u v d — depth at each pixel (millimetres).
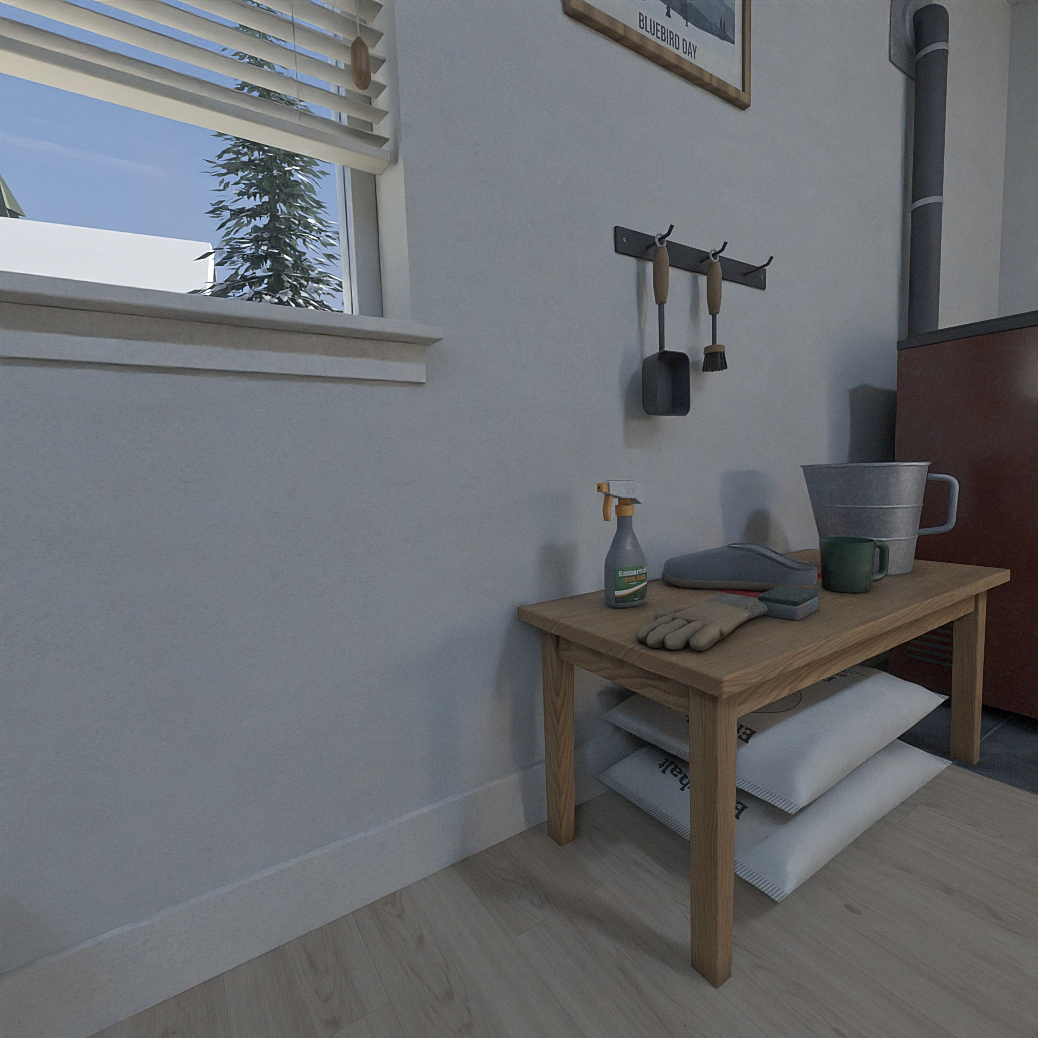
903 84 1709
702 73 1179
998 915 814
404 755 910
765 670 679
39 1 636
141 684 702
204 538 731
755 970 740
